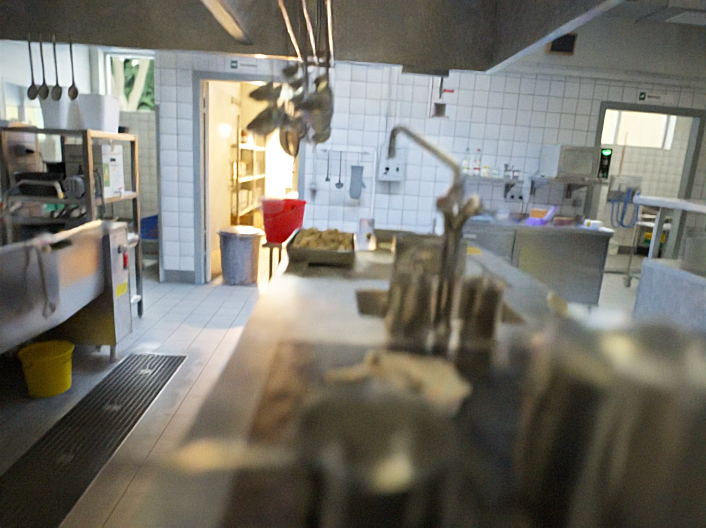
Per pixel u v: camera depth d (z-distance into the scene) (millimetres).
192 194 4615
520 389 929
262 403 816
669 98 4582
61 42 2715
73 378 2725
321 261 1956
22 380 2658
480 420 805
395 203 4716
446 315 1226
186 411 2464
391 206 4722
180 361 3077
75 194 2870
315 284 1617
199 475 623
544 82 4506
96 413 2388
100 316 2789
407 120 4538
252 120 1487
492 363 1046
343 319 1279
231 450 681
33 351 2592
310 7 2768
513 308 1485
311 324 1225
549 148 4408
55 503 1769
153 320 3744
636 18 4043
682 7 3698
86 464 2001
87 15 2727
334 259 1952
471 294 1165
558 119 4591
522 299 1593
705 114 4627
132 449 2118
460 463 683
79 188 2863
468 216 1143
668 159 8228
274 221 2782
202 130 4541
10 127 2761
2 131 2770
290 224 2797
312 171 4611
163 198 4614
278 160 7967
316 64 2767
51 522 1686
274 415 780
